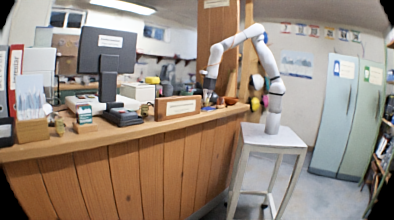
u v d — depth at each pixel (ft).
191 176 3.526
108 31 2.556
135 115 2.419
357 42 7.151
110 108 2.488
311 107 9.382
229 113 4.046
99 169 1.959
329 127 6.349
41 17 3.663
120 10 10.415
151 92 3.668
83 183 1.774
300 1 6.820
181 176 3.275
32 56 2.310
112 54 2.706
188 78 16.526
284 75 10.288
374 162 4.298
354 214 3.448
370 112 5.073
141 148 2.466
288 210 4.620
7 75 1.453
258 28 3.771
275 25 10.278
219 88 5.429
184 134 3.154
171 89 4.308
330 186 5.584
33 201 1.170
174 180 3.133
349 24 7.179
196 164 3.590
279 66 10.431
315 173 6.687
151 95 3.680
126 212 2.331
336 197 4.749
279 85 3.585
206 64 5.559
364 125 5.269
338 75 5.987
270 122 3.737
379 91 4.638
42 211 1.245
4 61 1.267
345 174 5.730
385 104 5.755
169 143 2.898
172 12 11.698
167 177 2.975
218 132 4.046
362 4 4.470
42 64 2.528
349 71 5.643
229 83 4.954
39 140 1.329
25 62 2.204
